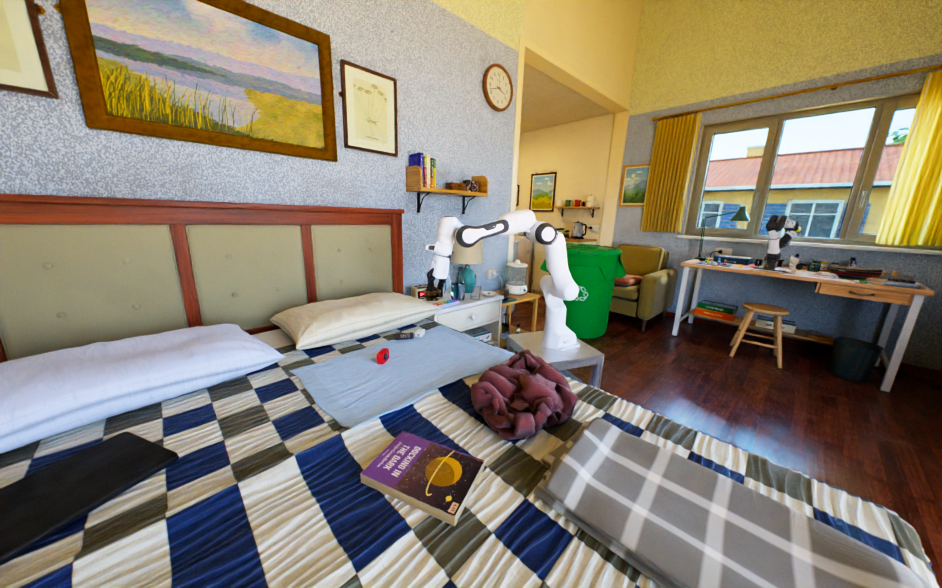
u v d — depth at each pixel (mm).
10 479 635
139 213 1179
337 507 598
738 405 1960
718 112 3151
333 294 1726
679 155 3404
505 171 2523
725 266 2766
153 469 652
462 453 715
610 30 3179
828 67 2595
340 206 1705
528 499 626
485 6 2103
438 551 525
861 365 2273
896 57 2349
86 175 1101
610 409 933
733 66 3024
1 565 484
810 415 1881
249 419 841
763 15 2832
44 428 707
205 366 931
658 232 3694
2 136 977
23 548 500
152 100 1165
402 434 769
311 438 777
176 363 893
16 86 964
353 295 1803
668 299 3436
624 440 727
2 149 982
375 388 1000
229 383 1009
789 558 497
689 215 3507
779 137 2909
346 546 525
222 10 1246
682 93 3350
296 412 874
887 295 2101
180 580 466
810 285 2832
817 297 2808
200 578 470
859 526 592
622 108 3685
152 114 1171
